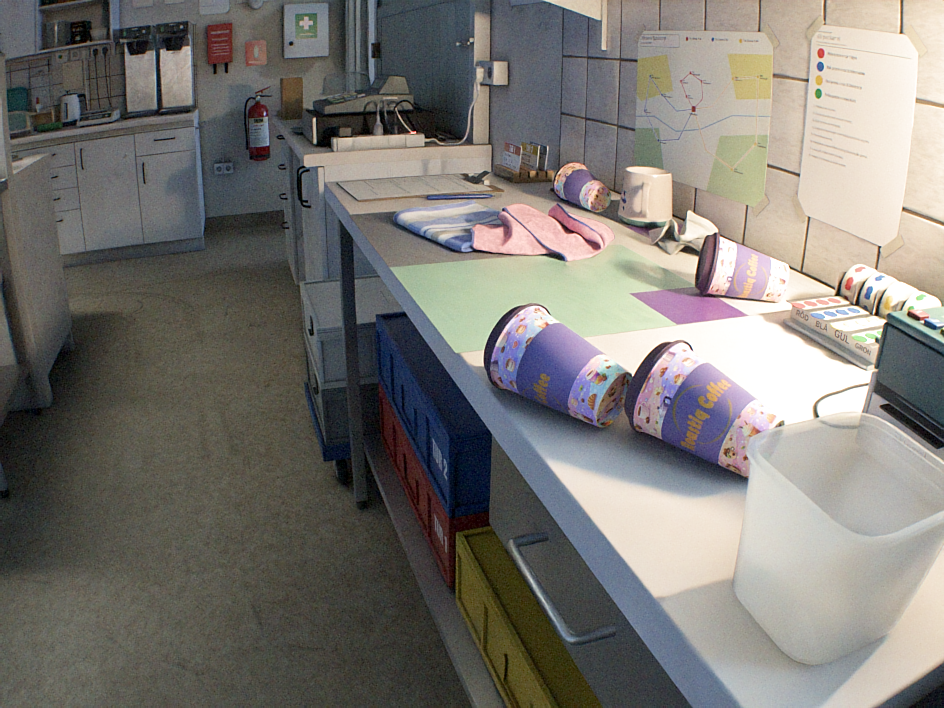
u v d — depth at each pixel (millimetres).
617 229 1227
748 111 1080
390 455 1759
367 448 1838
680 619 382
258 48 4490
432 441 1347
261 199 4913
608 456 553
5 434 2208
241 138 4702
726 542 447
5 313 2234
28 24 3609
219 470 2100
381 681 1371
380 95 2230
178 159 4083
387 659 1432
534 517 637
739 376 686
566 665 948
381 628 1521
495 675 1105
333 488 2039
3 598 1461
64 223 3973
